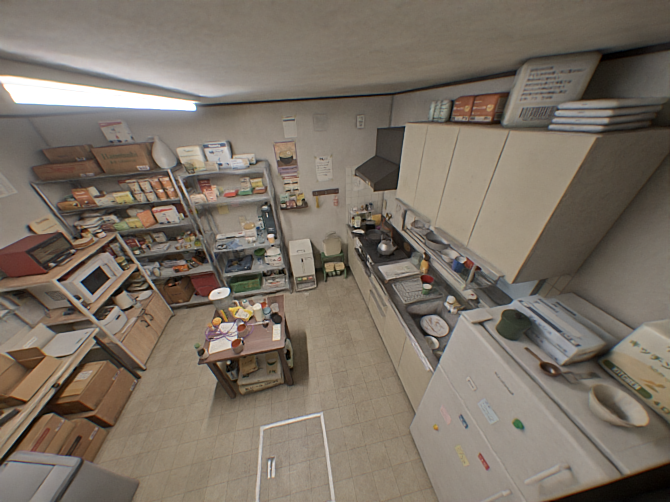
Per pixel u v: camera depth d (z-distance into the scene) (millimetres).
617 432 587
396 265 2283
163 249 2493
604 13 396
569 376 711
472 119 1181
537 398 668
